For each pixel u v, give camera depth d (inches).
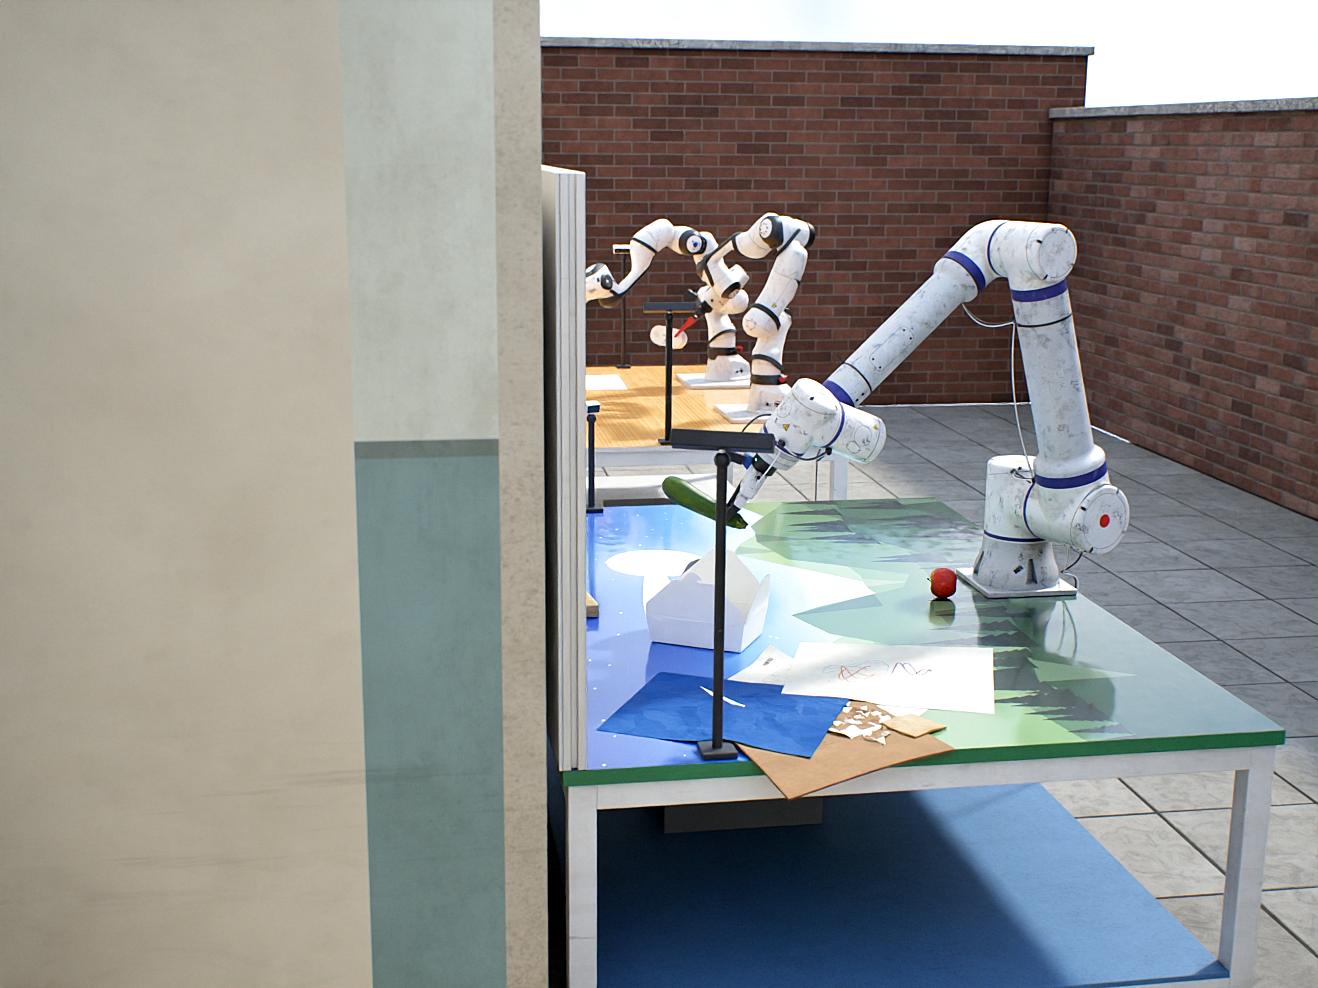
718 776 104.55
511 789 87.04
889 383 417.06
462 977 89.01
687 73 391.52
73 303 77.92
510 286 81.11
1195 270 336.74
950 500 308.44
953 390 420.28
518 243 80.70
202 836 84.84
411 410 81.68
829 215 404.83
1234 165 319.95
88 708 82.38
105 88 76.03
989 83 403.98
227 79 76.81
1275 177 305.08
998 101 405.36
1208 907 144.51
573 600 100.65
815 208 403.87
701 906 124.19
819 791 106.44
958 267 132.24
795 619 135.70
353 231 79.29
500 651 85.24
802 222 224.84
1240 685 203.81
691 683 119.41
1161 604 239.83
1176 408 346.85
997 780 108.48
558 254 95.42
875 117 401.25
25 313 77.67
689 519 171.23
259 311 79.41
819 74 396.69
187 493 80.79
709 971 114.48
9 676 81.38
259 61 76.86
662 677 120.69
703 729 109.57
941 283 132.34
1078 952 117.61
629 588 144.67
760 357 226.44
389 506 82.58
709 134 395.60
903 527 168.45
